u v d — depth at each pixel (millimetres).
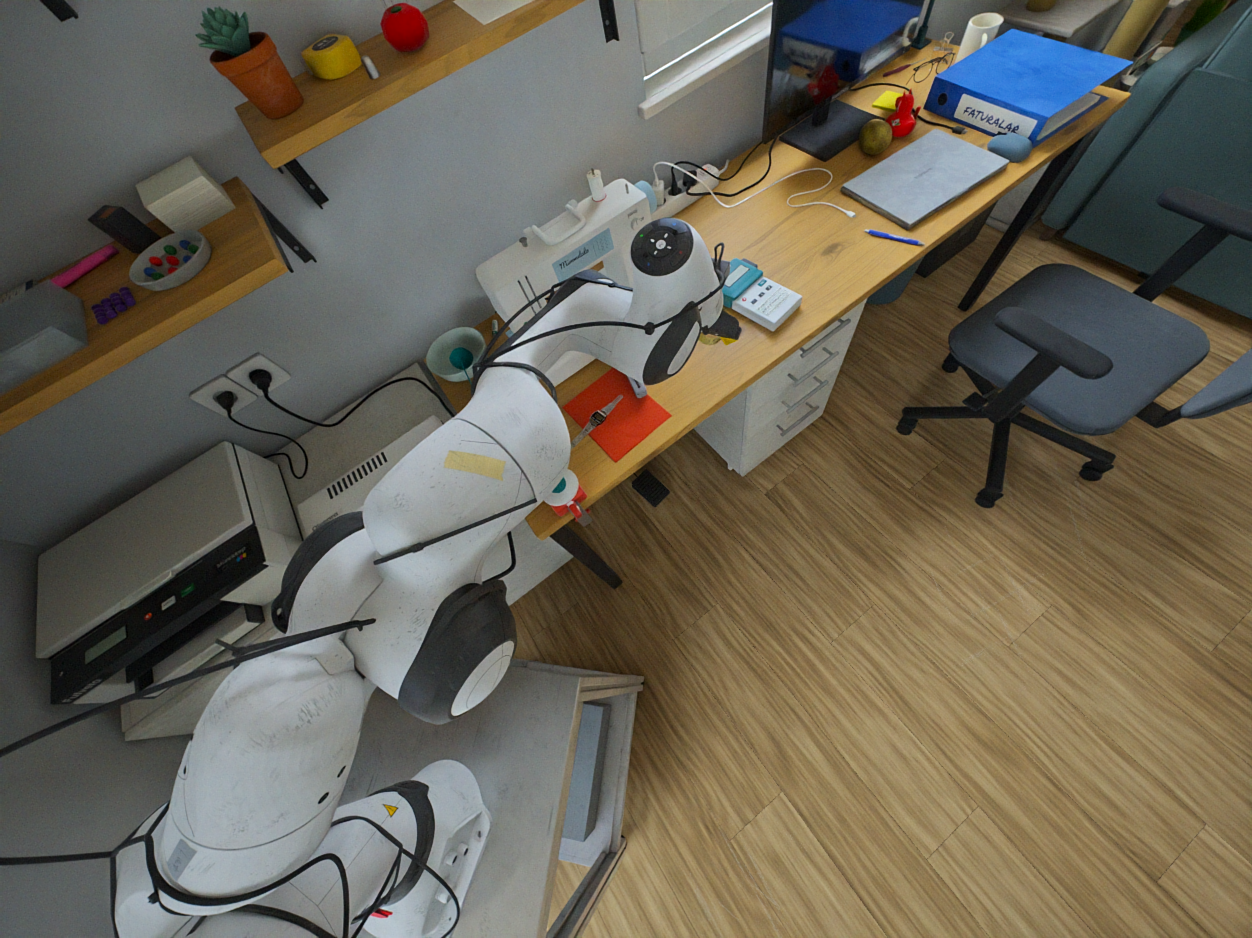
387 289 1007
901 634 1327
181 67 636
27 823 693
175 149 684
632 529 1616
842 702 1276
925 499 1489
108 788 797
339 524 386
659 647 1423
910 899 1079
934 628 1319
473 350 1098
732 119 1243
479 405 380
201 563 848
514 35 675
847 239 1069
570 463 921
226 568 830
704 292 518
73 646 813
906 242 1031
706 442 1723
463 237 1027
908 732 1221
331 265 910
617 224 843
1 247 652
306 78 691
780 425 1428
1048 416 1104
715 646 1397
